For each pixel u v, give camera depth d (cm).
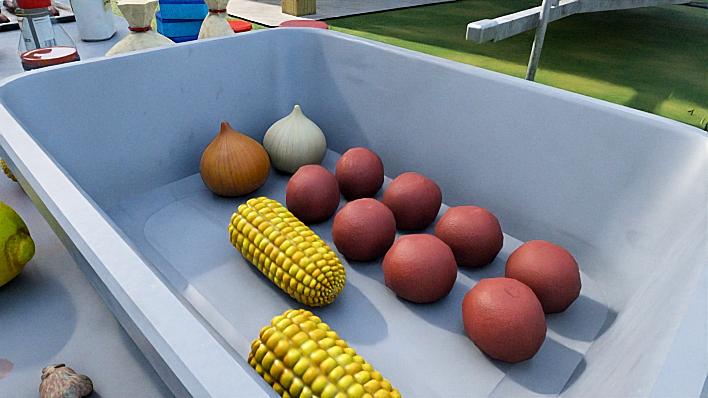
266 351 23.6
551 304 29.8
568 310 32.0
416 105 42.8
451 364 27.7
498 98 37.1
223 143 40.8
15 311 30.6
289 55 50.6
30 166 21.9
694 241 20.9
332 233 35.6
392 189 38.3
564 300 29.7
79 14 91.0
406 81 43.0
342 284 31.0
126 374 26.8
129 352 28.2
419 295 30.6
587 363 26.5
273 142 44.8
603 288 33.2
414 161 44.5
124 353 28.1
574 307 32.3
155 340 13.5
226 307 31.1
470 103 39.0
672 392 12.2
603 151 32.5
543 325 26.7
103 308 31.2
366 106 47.1
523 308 26.3
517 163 37.3
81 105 37.3
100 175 39.8
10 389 25.6
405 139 44.6
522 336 25.9
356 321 30.4
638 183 31.4
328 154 51.2
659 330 15.0
